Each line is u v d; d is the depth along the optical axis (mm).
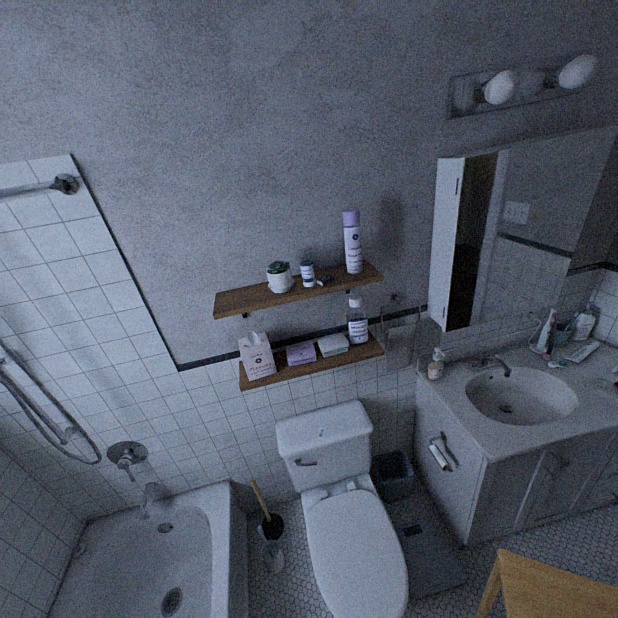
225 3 728
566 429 1097
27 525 1225
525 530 1531
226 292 1060
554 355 1412
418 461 1755
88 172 833
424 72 878
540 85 940
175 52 751
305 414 1437
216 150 867
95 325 1040
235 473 1583
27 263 906
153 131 817
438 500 1604
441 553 1478
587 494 1388
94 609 1341
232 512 1477
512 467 1152
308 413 1439
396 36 825
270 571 1513
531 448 1063
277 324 1195
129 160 838
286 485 1726
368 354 1141
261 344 1094
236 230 988
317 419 1398
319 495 1439
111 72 746
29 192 665
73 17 693
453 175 941
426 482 1711
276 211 984
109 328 1056
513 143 990
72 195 842
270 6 746
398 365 1336
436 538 1531
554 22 887
